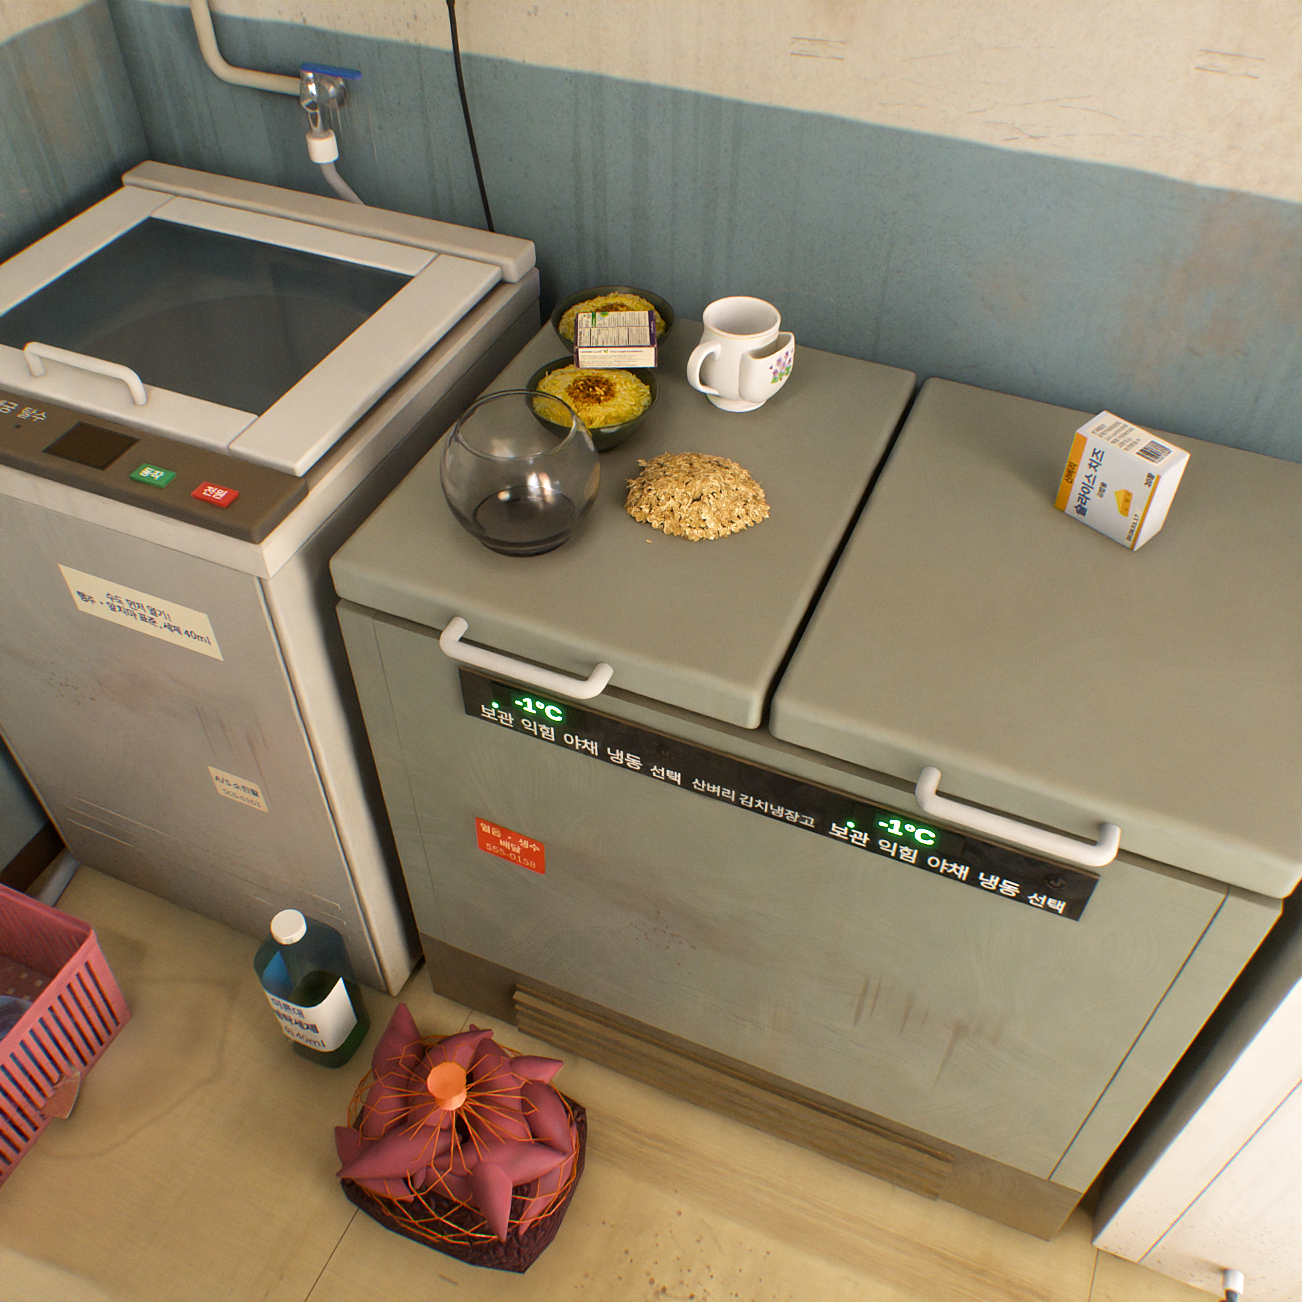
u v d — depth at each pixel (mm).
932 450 1303
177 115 1669
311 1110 1694
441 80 1473
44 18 1506
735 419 1339
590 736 1188
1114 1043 1195
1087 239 1294
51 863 1973
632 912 1396
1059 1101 1307
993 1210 1546
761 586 1155
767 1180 1632
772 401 1364
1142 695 1062
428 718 1292
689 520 1199
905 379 1396
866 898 1196
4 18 1454
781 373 1308
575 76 1401
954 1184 1539
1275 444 1363
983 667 1084
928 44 1226
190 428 1239
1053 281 1340
